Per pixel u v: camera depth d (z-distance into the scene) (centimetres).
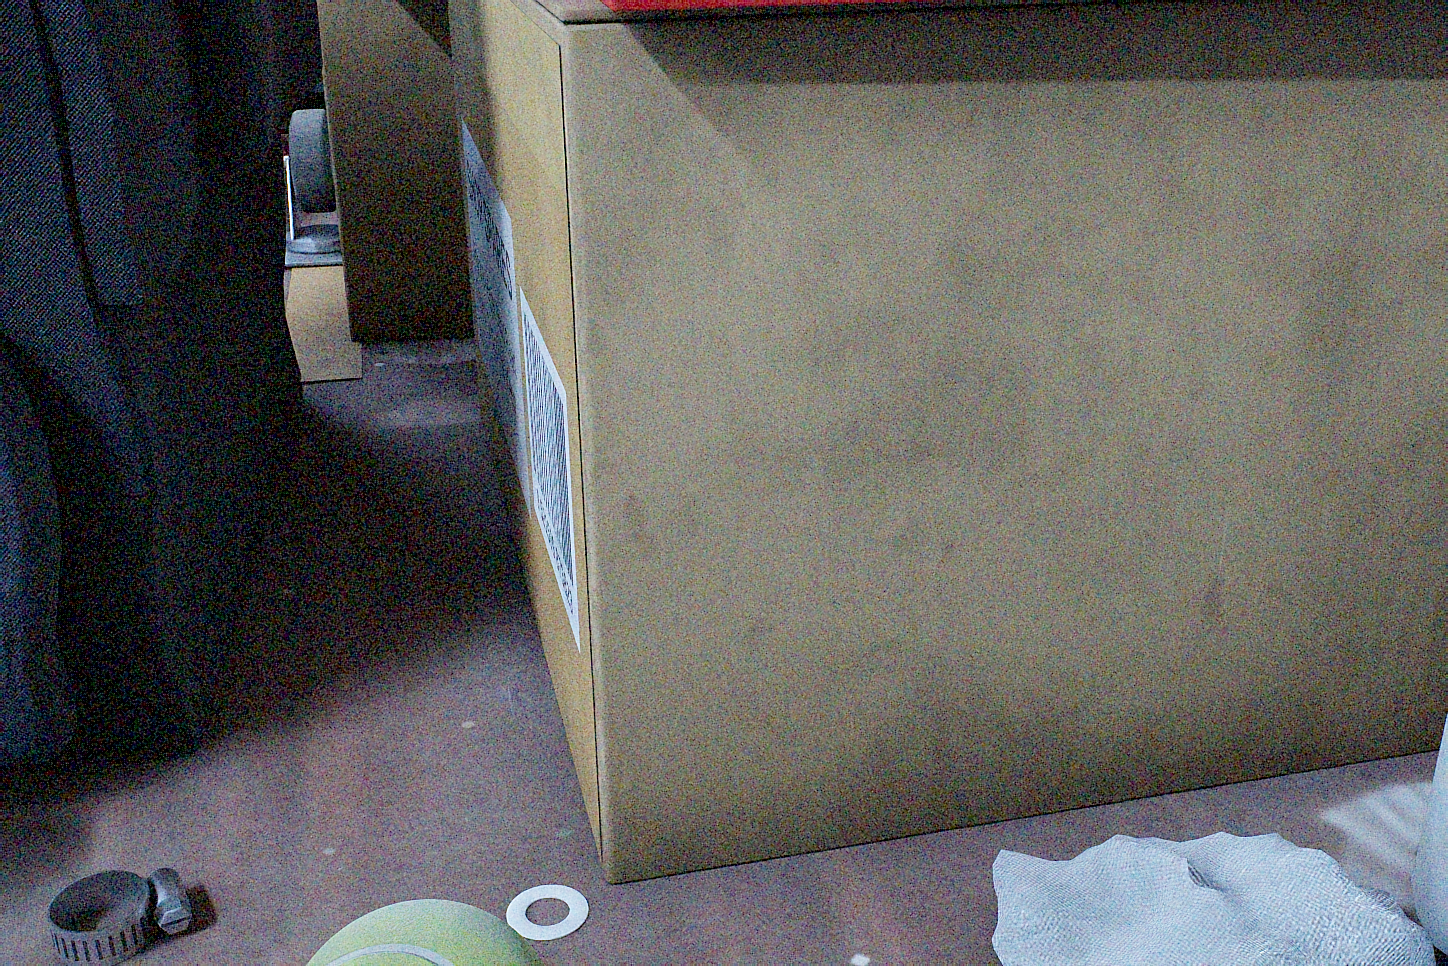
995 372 41.3
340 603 61.8
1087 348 41.7
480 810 48.7
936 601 43.9
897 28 36.9
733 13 36.0
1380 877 45.2
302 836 47.5
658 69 35.9
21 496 44.3
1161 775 48.6
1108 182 39.9
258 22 50.5
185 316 55.6
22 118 42.8
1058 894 41.3
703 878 45.4
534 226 44.9
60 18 42.4
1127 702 47.1
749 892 44.8
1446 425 45.8
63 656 49.1
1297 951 38.7
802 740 44.7
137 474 46.9
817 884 45.1
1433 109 41.4
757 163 37.4
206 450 57.1
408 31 85.8
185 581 53.7
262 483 68.7
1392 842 46.7
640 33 35.5
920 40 37.2
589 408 38.9
